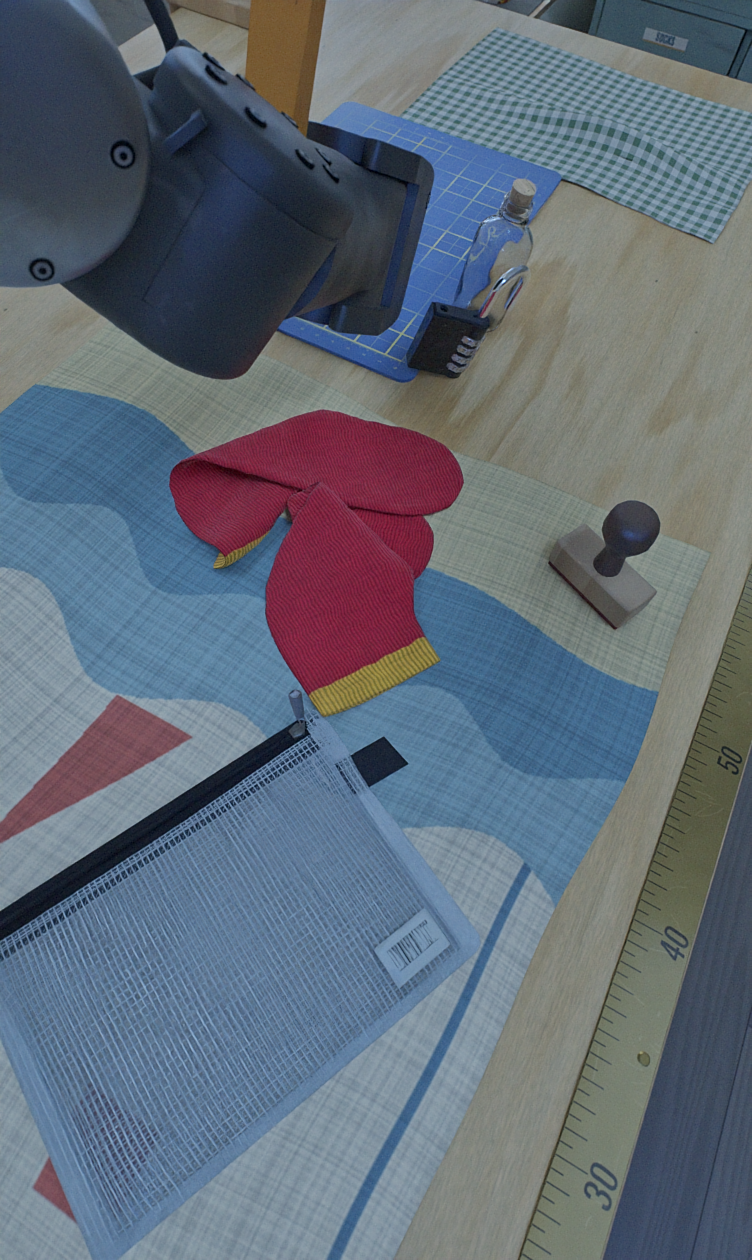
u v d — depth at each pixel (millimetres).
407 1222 273
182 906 323
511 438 472
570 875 338
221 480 438
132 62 679
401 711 374
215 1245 267
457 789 355
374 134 633
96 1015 300
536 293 545
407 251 373
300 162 197
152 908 311
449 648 393
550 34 749
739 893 1207
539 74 706
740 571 429
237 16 714
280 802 347
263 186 193
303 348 503
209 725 365
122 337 497
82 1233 265
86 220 173
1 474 435
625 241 582
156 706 368
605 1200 279
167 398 472
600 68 717
